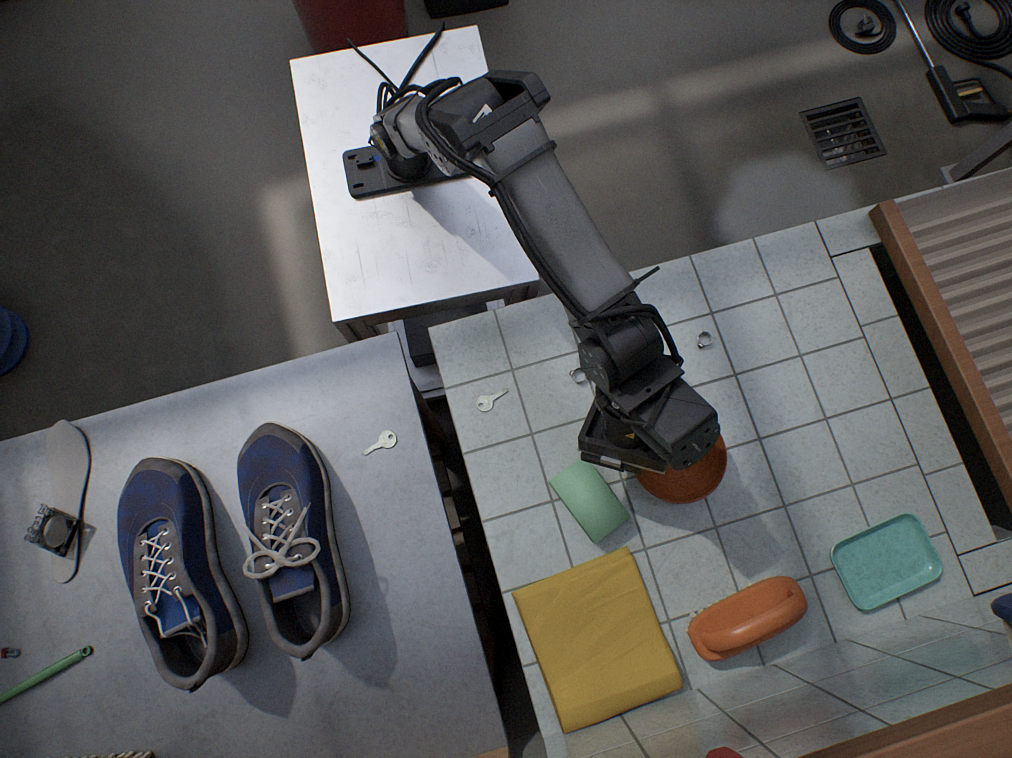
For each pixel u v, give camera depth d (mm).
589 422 724
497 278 903
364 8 1615
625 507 824
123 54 1899
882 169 1812
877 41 1897
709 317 879
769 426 847
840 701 618
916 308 875
